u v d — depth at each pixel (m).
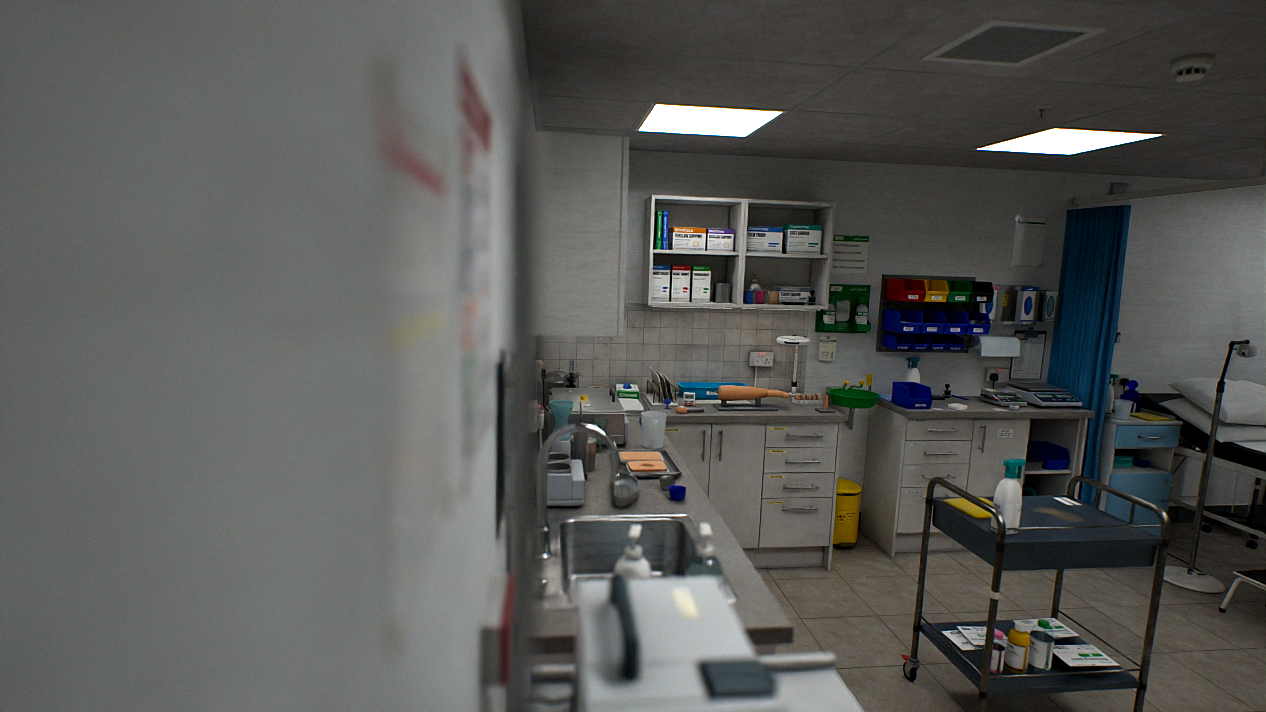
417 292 0.412
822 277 3.769
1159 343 4.328
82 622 0.120
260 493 0.193
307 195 0.228
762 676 0.766
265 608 0.198
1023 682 2.289
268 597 0.200
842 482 3.996
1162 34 1.747
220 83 0.167
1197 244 4.255
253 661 0.190
